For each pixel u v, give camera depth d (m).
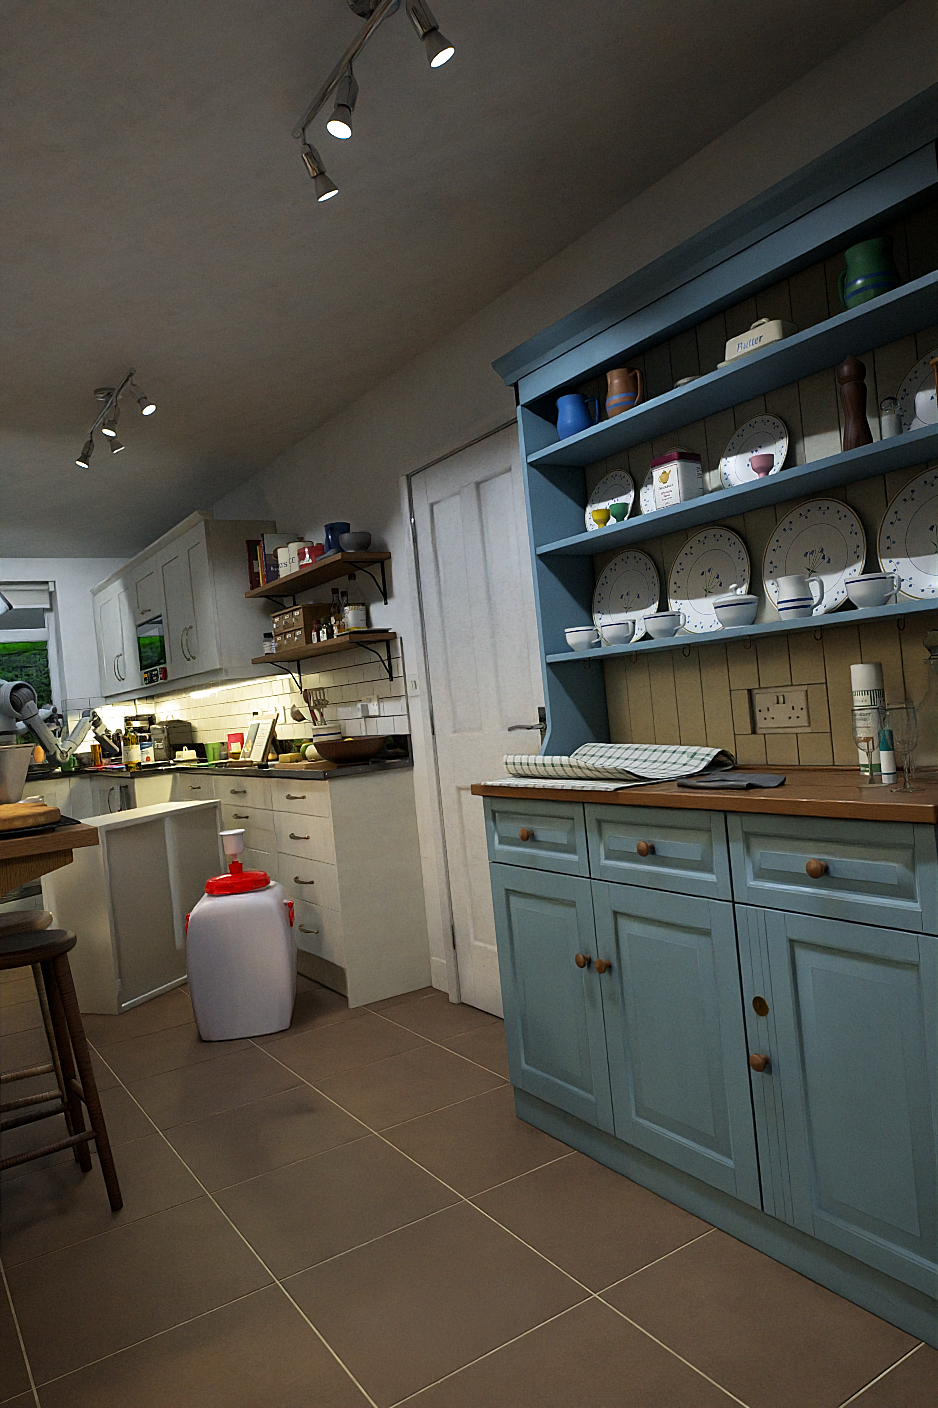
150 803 5.185
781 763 2.223
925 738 1.916
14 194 2.203
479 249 2.694
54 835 2.073
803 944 1.686
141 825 4.013
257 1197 2.234
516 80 1.968
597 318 2.291
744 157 2.190
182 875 4.217
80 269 2.587
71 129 1.987
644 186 2.438
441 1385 1.562
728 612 2.094
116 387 3.497
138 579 5.661
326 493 4.219
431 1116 2.581
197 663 4.822
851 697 2.051
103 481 4.781
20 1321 1.844
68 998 2.237
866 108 1.929
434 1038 3.177
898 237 1.875
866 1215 1.617
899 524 1.906
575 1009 2.254
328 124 1.762
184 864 4.235
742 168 2.197
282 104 1.972
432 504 3.405
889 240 1.744
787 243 1.851
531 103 2.049
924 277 1.632
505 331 3.013
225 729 5.638
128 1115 2.784
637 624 2.545
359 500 3.957
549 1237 1.955
